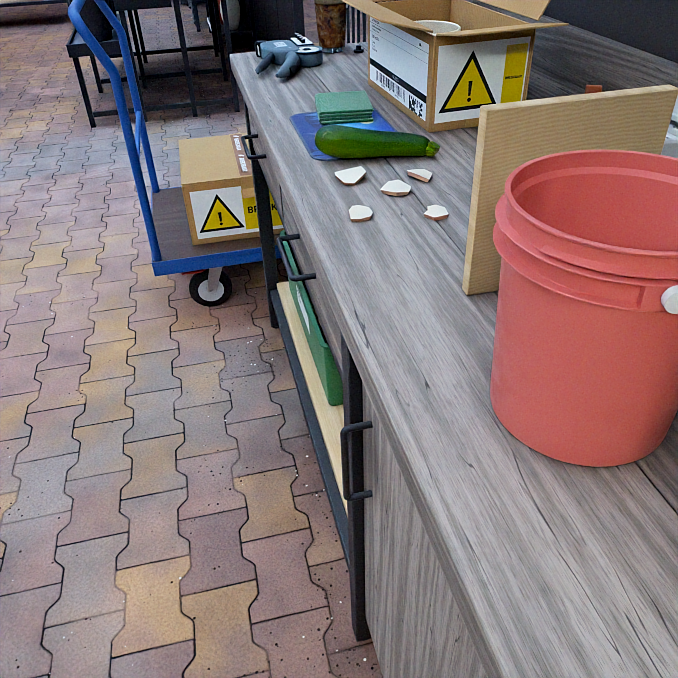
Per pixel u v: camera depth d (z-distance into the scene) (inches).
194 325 85.26
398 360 24.28
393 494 30.34
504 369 19.95
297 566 55.39
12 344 83.11
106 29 145.74
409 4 51.88
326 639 50.09
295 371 66.97
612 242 21.22
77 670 48.76
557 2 54.85
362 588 45.11
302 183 38.12
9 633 51.33
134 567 55.84
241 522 59.31
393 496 30.42
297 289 68.68
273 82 56.25
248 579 54.53
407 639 32.95
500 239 18.43
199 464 65.27
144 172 129.35
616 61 47.16
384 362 24.21
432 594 26.19
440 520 18.33
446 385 23.03
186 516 60.07
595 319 16.30
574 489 19.07
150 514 60.39
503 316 19.23
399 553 31.28
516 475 19.57
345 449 33.00
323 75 57.59
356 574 43.90
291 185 37.94
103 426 70.22
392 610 35.77
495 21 46.80
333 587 53.67
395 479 29.37
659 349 16.53
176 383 75.72
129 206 116.38
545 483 19.28
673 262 14.85
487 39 41.86
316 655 49.10
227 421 70.23
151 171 95.57
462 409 22.00
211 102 156.59
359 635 48.89
